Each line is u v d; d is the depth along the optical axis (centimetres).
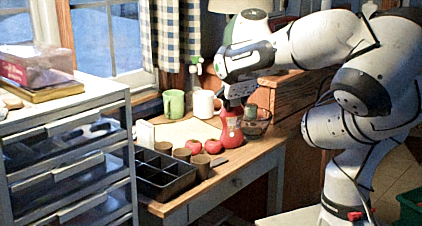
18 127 85.2
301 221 133.8
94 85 106.7
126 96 103.6
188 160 134.3
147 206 119.7
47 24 145.7
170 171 129.1
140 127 143.0
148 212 125.0
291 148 194.9
